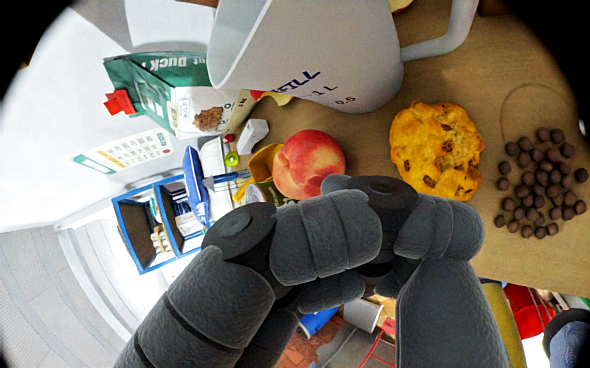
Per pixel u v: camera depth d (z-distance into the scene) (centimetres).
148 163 64.3
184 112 16.5
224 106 19.9
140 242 96.3
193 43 10.8
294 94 7.9
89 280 48.8
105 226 109.7
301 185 13.7
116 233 140.0
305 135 11.7
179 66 8.8
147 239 116.7
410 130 6.6
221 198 61.3
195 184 53.6
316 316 138.6
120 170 47.4
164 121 18.4
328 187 8.2
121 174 52.3
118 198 60.0
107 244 107.9
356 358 100.3
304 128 18.6
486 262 5.2
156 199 85.0
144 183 92.7
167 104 13.5
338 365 98.6
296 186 14.2
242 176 39.6
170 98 12.3
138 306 136.5
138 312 128.3
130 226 81.9
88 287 46.4
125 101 9.4
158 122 19.1
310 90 6.8
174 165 93.8
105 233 107.2
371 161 13.4
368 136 12.3
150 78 7.6
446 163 5.9
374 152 12.7
